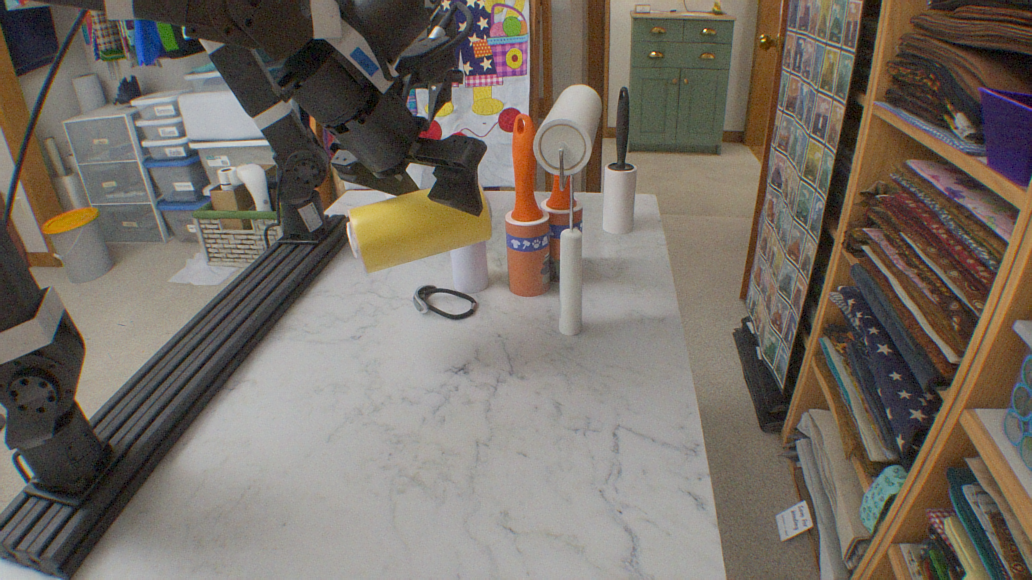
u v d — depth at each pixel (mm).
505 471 478
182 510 441
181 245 2745
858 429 1004
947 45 746
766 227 1618
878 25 946
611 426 521
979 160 675
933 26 761
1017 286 580
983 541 615
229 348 597
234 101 2283
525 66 1388
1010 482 564
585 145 466
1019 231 577
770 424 1490
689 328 1959
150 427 486
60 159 2592
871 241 984
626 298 717
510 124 1449
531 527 428
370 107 420
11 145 2258
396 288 759
